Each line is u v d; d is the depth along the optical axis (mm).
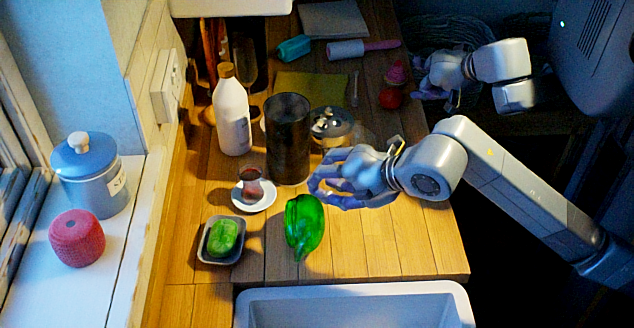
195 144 1388
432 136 855
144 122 1031
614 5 899
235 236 1147
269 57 1654
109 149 899
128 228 938
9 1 829
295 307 1125
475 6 2288
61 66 913
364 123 1444
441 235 1187
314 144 1388
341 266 1132
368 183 915
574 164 2562
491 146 874
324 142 1319
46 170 1002
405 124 1441
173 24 1317
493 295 1815
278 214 1229
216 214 1229
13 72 892
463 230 2332
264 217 1223
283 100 1231
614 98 949
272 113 1240
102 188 899
